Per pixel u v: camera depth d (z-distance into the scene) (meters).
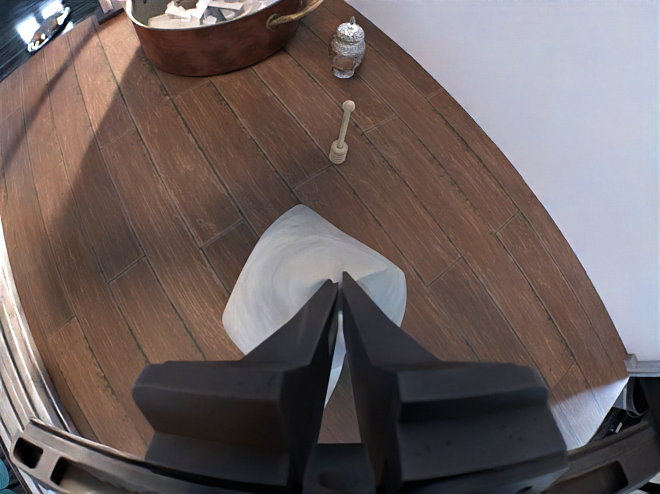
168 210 0.367
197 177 0.382
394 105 0.444
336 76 0.445
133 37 0.440
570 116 0.310
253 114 0.415
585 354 0.375
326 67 0.451
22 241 0.329
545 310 0.386
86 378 0.300
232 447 0.053
